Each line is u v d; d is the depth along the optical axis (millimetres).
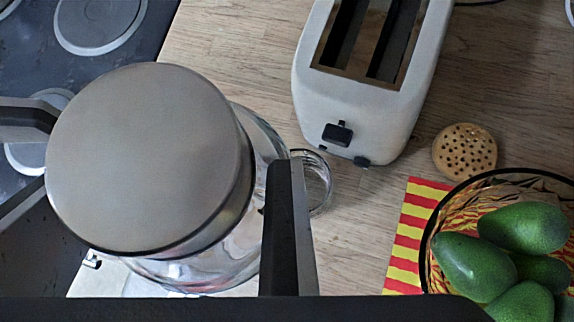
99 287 1548
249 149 97
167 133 83
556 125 568
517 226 397
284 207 78
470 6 639
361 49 441
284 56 670
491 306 348
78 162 83
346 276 557
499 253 367
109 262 1570
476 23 632
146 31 738
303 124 533
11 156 704
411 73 425
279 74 662
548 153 559
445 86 611
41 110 123
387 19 468
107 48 738
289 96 648
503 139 575
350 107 430
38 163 687
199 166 81
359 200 584
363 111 427
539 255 406
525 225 392
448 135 571
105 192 81
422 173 580
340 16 483
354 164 564
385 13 449
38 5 802
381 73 505
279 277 59
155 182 81
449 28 637
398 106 417
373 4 454
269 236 70
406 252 552
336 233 576
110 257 621
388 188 582
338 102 432
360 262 560
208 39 704
